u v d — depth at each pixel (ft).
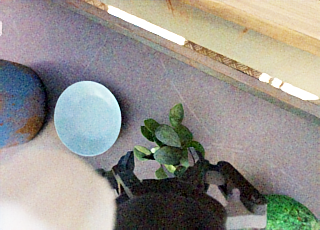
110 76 0.903
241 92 0.765
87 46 0.925
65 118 0.934
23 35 1.016
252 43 0.889
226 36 0.954
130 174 0.462
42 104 0.954
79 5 0.780
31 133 0.956
